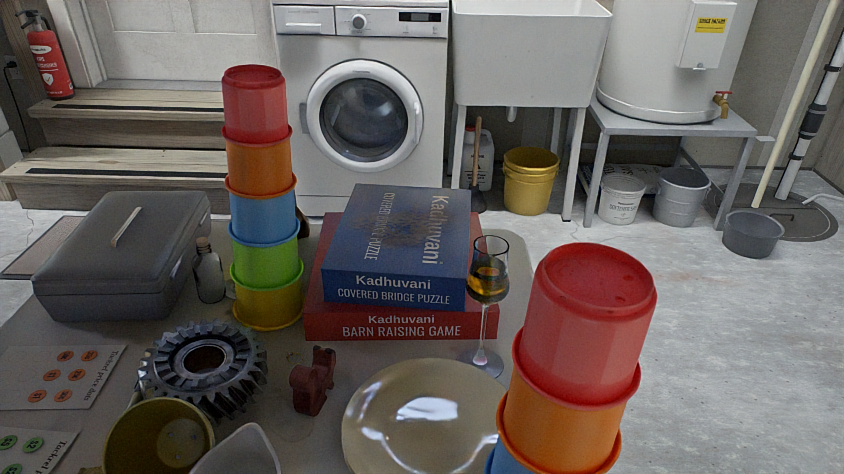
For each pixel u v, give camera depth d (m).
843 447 1.508
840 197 2.530
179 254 0.825
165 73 2.847
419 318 0.746
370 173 2.322
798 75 2.658
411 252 0.758
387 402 0.650
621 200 2.372
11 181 2.385
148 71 2.844
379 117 2.610
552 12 2.413
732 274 2.153
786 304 2.007
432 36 2.017
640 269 0.332
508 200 2.511
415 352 0.747
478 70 2.090
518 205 2.479
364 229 0.805
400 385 0.669
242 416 0.656
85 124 2.586
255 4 2.657
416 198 0.884
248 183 0.663
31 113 2.537
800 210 2.572
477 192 2.494
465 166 2.610
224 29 2.736
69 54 2.677
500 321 0.801
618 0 2.178
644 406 1.612
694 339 1.848
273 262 0.726
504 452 0.395
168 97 2.683
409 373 0.681
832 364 1.763
